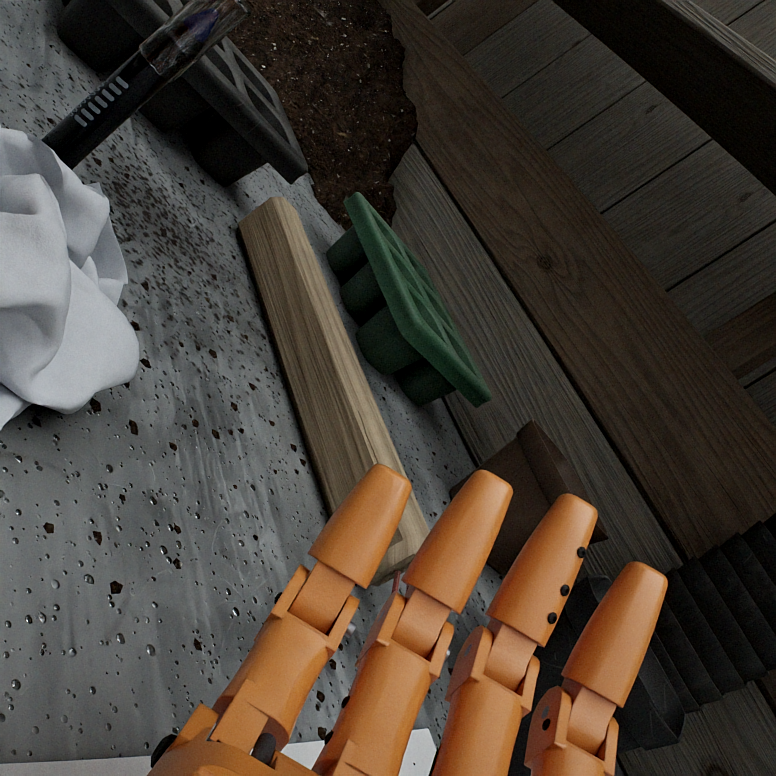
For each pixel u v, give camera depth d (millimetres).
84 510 206
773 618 413
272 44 897
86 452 222
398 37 1054
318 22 939
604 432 655
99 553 201
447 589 137
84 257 220
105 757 161
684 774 492
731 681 415
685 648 431
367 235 620
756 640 413
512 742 124
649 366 640
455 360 574
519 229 783
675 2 604
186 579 228
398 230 882
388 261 584
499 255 783
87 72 416
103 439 234
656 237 820
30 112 322
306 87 852
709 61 600
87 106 269
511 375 713
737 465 564
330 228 769
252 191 582
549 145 964
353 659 287
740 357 616
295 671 116
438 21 1215
